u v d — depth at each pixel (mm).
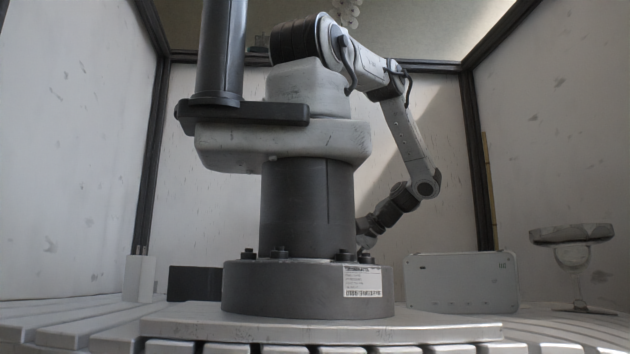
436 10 1850
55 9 631
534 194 933
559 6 871
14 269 532
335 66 537
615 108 706
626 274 662
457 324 334
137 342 325
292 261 399
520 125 1006
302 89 494
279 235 446
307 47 523
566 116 838
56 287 647
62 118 668
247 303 403
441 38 1803
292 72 506
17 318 358
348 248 447
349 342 326
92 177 807
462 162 1191
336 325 335
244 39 517
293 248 435
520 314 576
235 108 454
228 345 318
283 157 473
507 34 1061
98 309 530
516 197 1003
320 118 474
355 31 1816
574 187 797
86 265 788
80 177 741
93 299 700
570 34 835
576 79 812
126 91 983
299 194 452
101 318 435
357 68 637
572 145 813
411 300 671
